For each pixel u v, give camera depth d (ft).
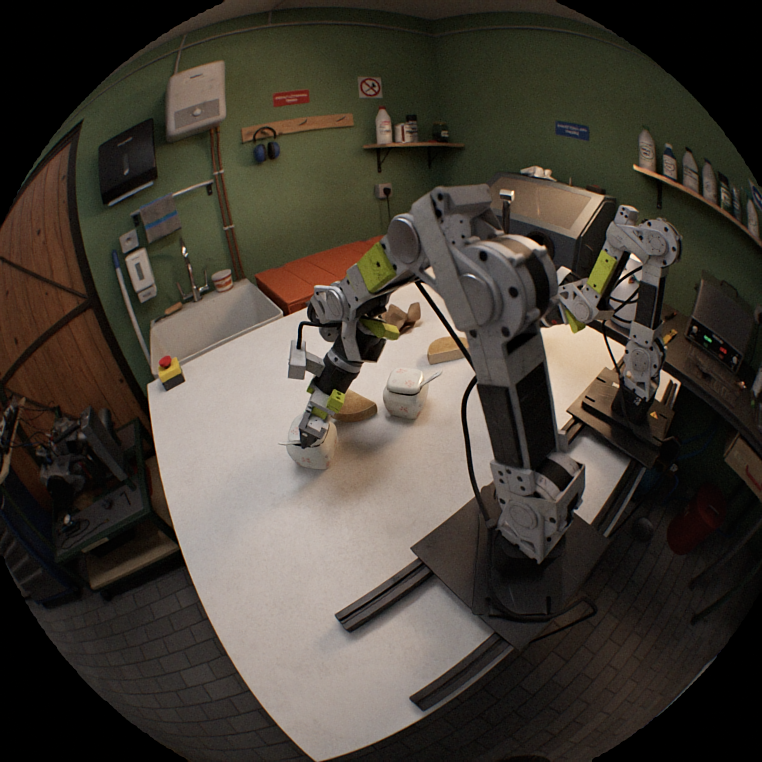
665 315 3.451
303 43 2.986
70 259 3.093
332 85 3.934
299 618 1.308
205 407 2.492
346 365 1.691
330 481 1.937
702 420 3.844
